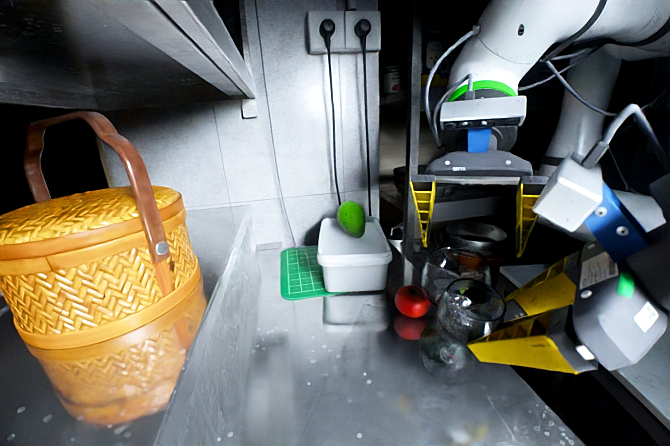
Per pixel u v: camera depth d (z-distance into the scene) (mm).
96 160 3259
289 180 767
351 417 298
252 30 633
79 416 182
